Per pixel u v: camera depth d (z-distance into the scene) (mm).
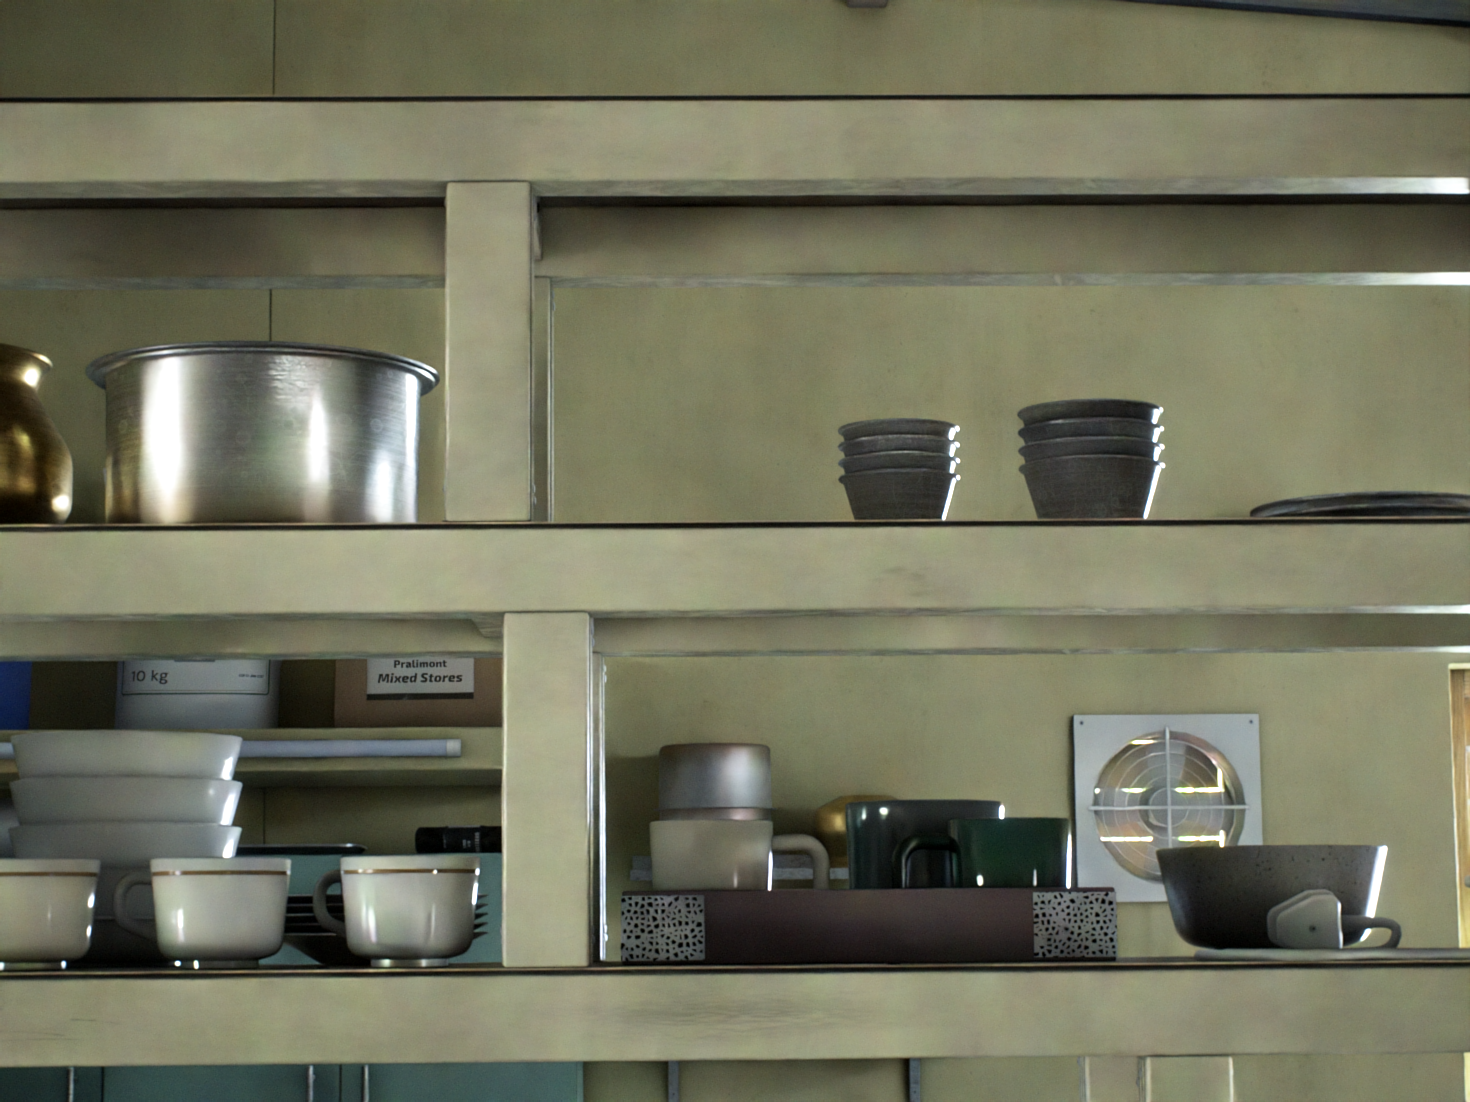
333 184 1757
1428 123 1767
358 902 1725
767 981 1692
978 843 1790
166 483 1786
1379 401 5415
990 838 1786
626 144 1756
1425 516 1839
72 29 5460
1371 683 5346
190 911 1718
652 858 1807
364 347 5391
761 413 5389
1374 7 5443
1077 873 5278
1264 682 5342
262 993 1686
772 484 5373
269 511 1775
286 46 5463
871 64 5481
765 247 2015
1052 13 5500
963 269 2016
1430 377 5423
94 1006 1683
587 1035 1686
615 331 5404
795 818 5293
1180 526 1732
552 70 5467
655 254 2013
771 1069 5234
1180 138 1763
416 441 1871
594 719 1970
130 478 1806
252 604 1715
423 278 2013
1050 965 1697
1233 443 5399
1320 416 5409
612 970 1692
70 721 5291
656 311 5411
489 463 1729
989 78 5481
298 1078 4901
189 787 1851
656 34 5480
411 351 5392
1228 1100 1688
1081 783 5299
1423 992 1698
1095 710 5329
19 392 1850
